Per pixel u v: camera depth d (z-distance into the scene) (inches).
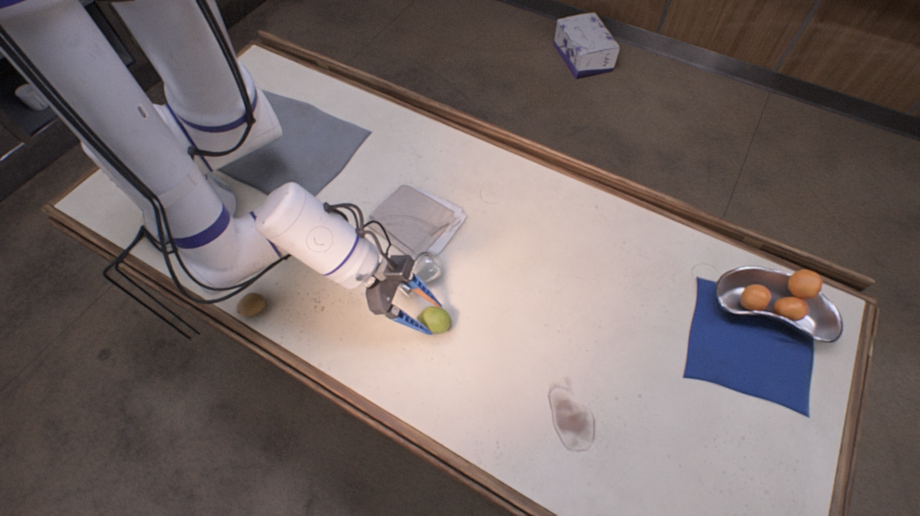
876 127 93.03
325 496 60.71
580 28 99.05
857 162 88.56
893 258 78.24
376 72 101.04
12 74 90.14
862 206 83.51
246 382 68.00
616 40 106.33
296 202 29.94
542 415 37.01
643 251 44.44
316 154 50.36
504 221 46.13
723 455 35.56
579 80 99.79
